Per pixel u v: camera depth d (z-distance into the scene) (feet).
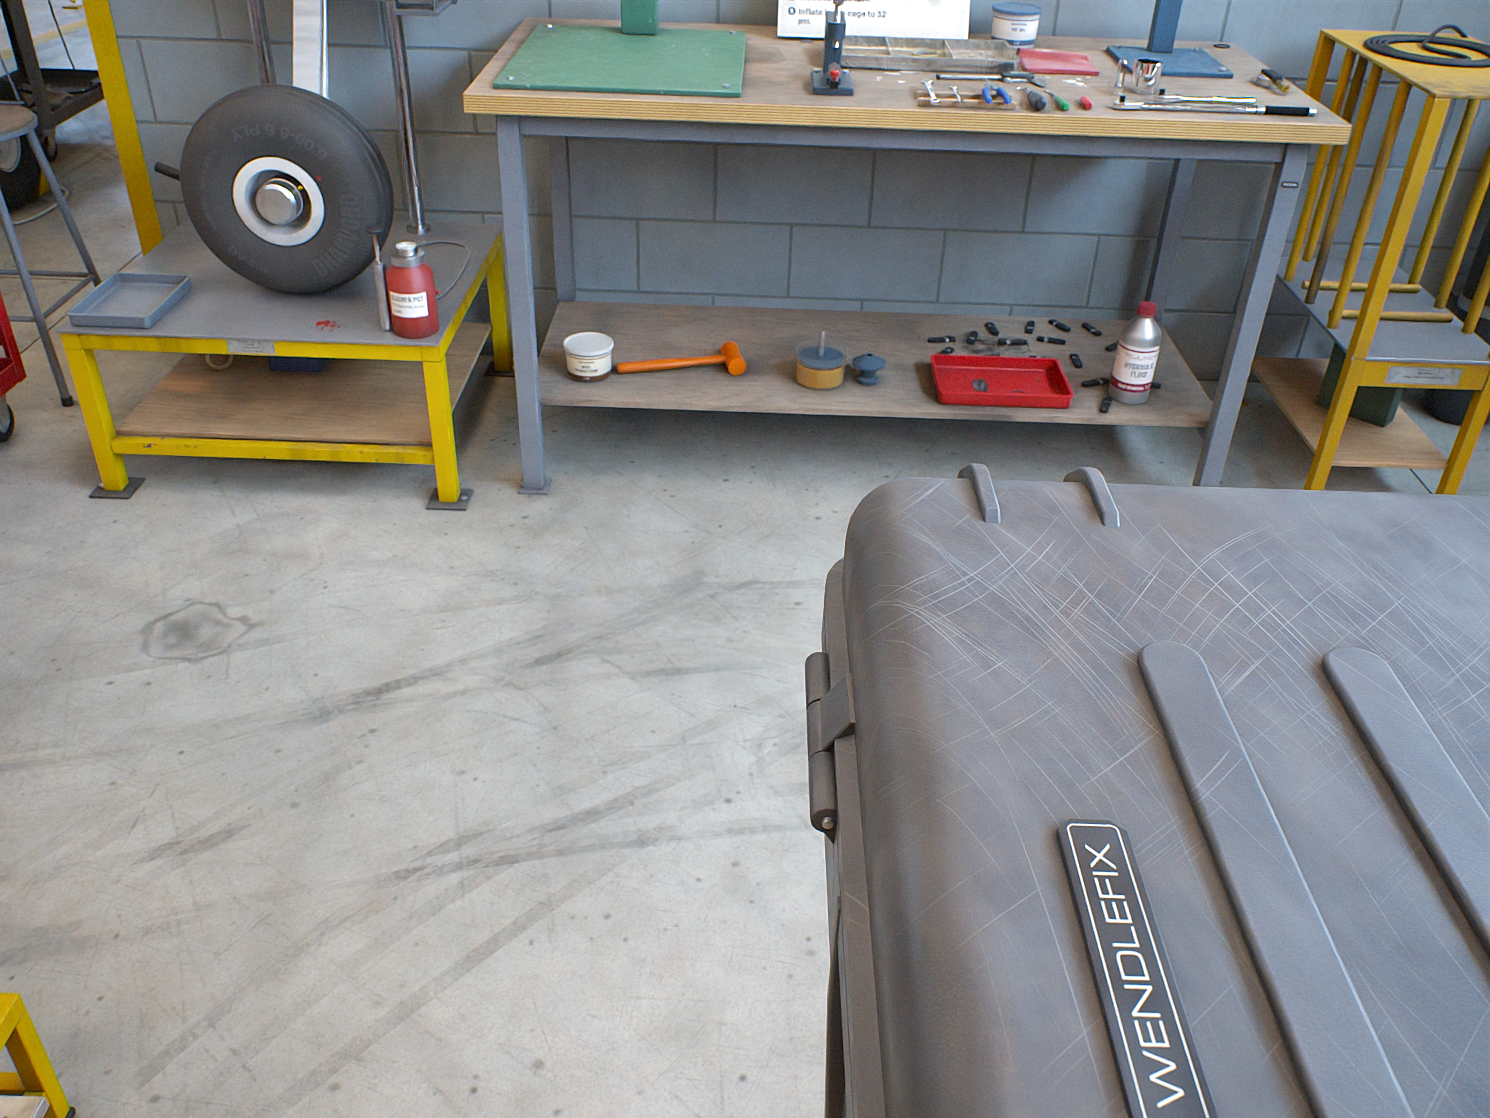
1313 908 1.091
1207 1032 0.998
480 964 6.002
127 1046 5.578
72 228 10.797
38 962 5.933
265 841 6.609
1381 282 8.710
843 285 11.256
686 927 6.224
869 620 1.520
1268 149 8.197
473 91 7.968
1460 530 1.649
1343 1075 0.955
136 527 9.074
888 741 1.330
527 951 6.074
